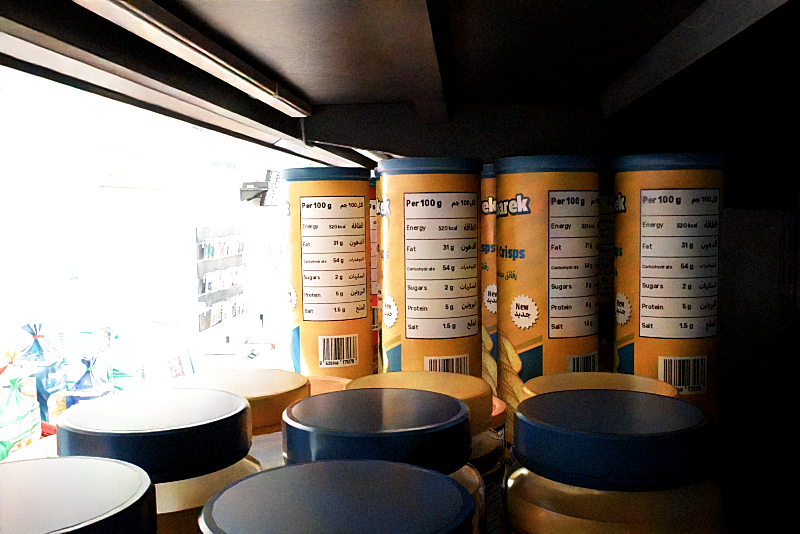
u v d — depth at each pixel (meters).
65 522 0.178
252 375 0.387
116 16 0.313
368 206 0.632
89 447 0.253
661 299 0.508
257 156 6.087
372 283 0.796
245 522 0.177
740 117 0.654
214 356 4.780
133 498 0.193
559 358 0.516
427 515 0.179
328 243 0.607
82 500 0.191
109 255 3.563
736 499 0.544
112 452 0.250
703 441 0.249
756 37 0.341
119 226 3.668
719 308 0.520
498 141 0.671
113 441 0.250
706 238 0.505
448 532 0.170
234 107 0.546
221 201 5.194
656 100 0.538
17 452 1.733
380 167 0.533
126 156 3.740
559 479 0.249
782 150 0.653
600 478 0.242
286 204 0.622
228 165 5.343
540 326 0.517
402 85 0.586
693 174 0.500
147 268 3.986
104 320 2.283
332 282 0.609
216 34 0.410
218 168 5.127
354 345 0.620
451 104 0.608
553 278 0.513
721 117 0.655
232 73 0.446
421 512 0.181
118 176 3.652
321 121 0.682
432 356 0.520
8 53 0.293
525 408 0.274
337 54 0.467
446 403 0.282
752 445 0.666
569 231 0.512
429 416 0.265
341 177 0.606
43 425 2.047
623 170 0.523
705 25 0.366
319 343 0.612
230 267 5.237
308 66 0.504
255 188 5.588
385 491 0.195
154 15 0.328
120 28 0.367
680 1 0.357
